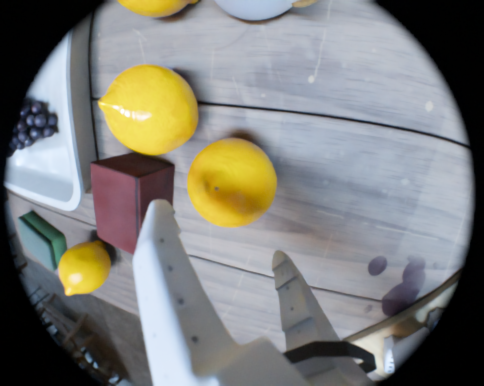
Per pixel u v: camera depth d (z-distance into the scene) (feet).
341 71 0.437
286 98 0.490
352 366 0.217
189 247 0.738
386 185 0.494
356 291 0.620
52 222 0.953
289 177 0.555
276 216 0.605
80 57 0.536
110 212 0.551
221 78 0.512
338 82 0.447
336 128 0.483
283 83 0.480
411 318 0.562
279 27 0.437
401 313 0.592
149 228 0.214
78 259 0.704
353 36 0.404
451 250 0.493
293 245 0.623
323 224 0.575
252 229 0.642
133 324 6.122
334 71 0.441
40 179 0.792
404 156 0.460
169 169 0.607
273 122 0.517
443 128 0.410
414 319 0.560
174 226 0.233
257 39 0.459
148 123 0.375
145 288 0.183
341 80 0.444
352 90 0.445
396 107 0.430
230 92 0.519
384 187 0.497
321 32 0.419
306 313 0.266
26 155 0.827
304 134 0.507
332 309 0.669
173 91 0.386
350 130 0.476
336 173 0.519
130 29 0.523
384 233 0.536
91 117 0.644
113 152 0.685
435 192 0.463
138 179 0.486
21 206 1.023
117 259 0.885
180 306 0.164
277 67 0.470
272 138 0.531
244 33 0.461
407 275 0.554
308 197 0.560
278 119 0.512
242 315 0.791
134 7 0.361
